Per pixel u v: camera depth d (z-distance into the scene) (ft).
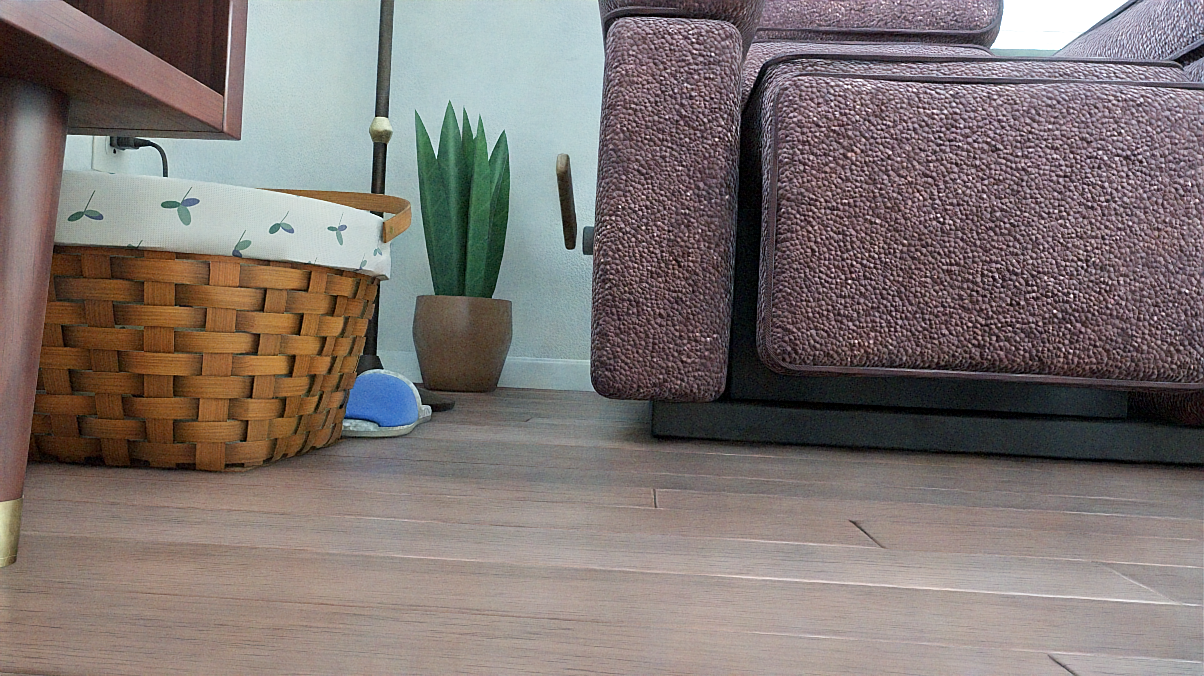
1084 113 2.828
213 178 4.387
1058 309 2.821
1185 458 3.338
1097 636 1.171
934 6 4.728
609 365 3.047
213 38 1.506
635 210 3.037
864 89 2.886
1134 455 3.349
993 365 2.877
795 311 2.883
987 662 1.047
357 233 2.373
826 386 3.550
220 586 1.213
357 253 2.377
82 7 1.521
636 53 3.057
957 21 4.754
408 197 6.868
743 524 1.812
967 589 1.380
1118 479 2.845
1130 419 3.529
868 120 2.870
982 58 3.087
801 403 3.566
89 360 2.088
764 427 3.431
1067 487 2.598
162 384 2.091
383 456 2.580
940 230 2.855
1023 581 1.447
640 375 3.041
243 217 2.092
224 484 2.000
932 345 2.876
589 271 6.775
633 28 3.066
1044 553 1.673
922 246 2.862
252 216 2.105
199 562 1.331
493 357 5.826
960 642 1.118
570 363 6.738
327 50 5.829
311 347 2.313
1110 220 2.810
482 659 0.979
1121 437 3.353
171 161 3.998
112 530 1.511
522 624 1.107
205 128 1.478
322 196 3.076
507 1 6.854
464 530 1.636
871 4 4.746
